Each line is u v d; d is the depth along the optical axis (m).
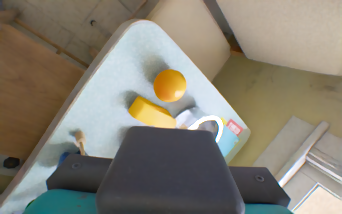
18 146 0.564
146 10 1.000
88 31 0.903
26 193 0.341
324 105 0.644
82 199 0.054
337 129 0.590
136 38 0.310
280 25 0.469
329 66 0.487
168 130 0.061
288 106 0.731
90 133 0.353
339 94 0.629
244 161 0.754
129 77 0.339
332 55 0.448
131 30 0.299
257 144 0.750
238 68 0.999
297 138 0.642
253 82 0.897
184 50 0.698
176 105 0.434
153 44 0.331
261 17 0.485
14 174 0.866
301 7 0.380
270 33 0.520
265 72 0.875
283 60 0.593
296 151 0.602
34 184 0.340
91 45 0.945
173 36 0.633
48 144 0.317
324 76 0.686
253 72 0.922
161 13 0.576
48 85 0.529
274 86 0.812
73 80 0.562
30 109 0.532
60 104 0.575
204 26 0.677
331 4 0.345
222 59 0.812
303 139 0.627
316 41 0.442
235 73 0.998
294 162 0.591
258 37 0.571
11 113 0.509
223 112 0.548
